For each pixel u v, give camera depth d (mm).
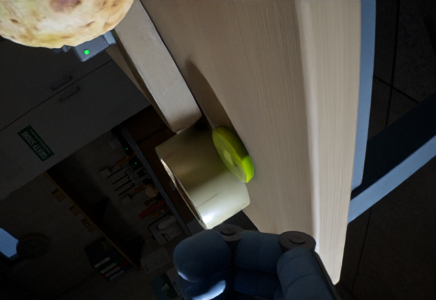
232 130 249
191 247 109
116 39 292
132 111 2181
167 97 282
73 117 2018
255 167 250
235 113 221
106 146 2788
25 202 2755
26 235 2968
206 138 304
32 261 3202
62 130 2037
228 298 128
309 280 93
